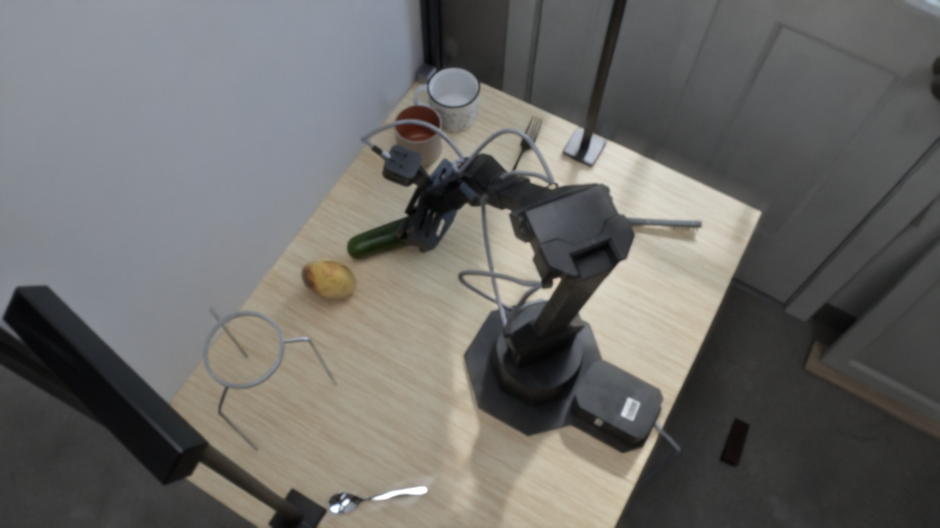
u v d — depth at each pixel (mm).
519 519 1036
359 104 1216
